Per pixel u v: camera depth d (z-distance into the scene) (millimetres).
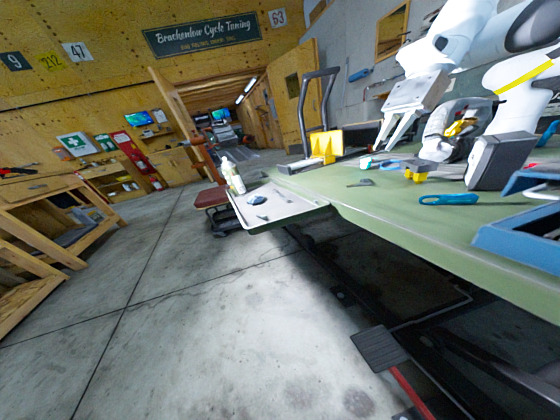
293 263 907
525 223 197
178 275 1029
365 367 482
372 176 523
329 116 3419
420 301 604
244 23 2920
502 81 629
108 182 3711
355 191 453
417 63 375
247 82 5355
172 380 556
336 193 469
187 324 724
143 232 1785
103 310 906
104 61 2772
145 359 634
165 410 494
